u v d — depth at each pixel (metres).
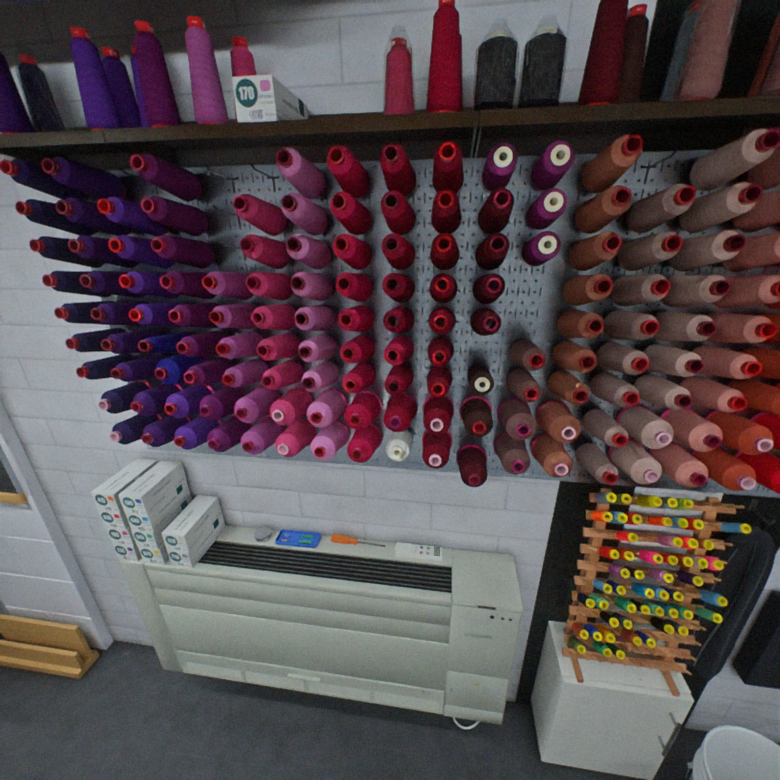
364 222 0.824
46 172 0.777
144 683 1.640
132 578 1.270
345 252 0.768
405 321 0.821
